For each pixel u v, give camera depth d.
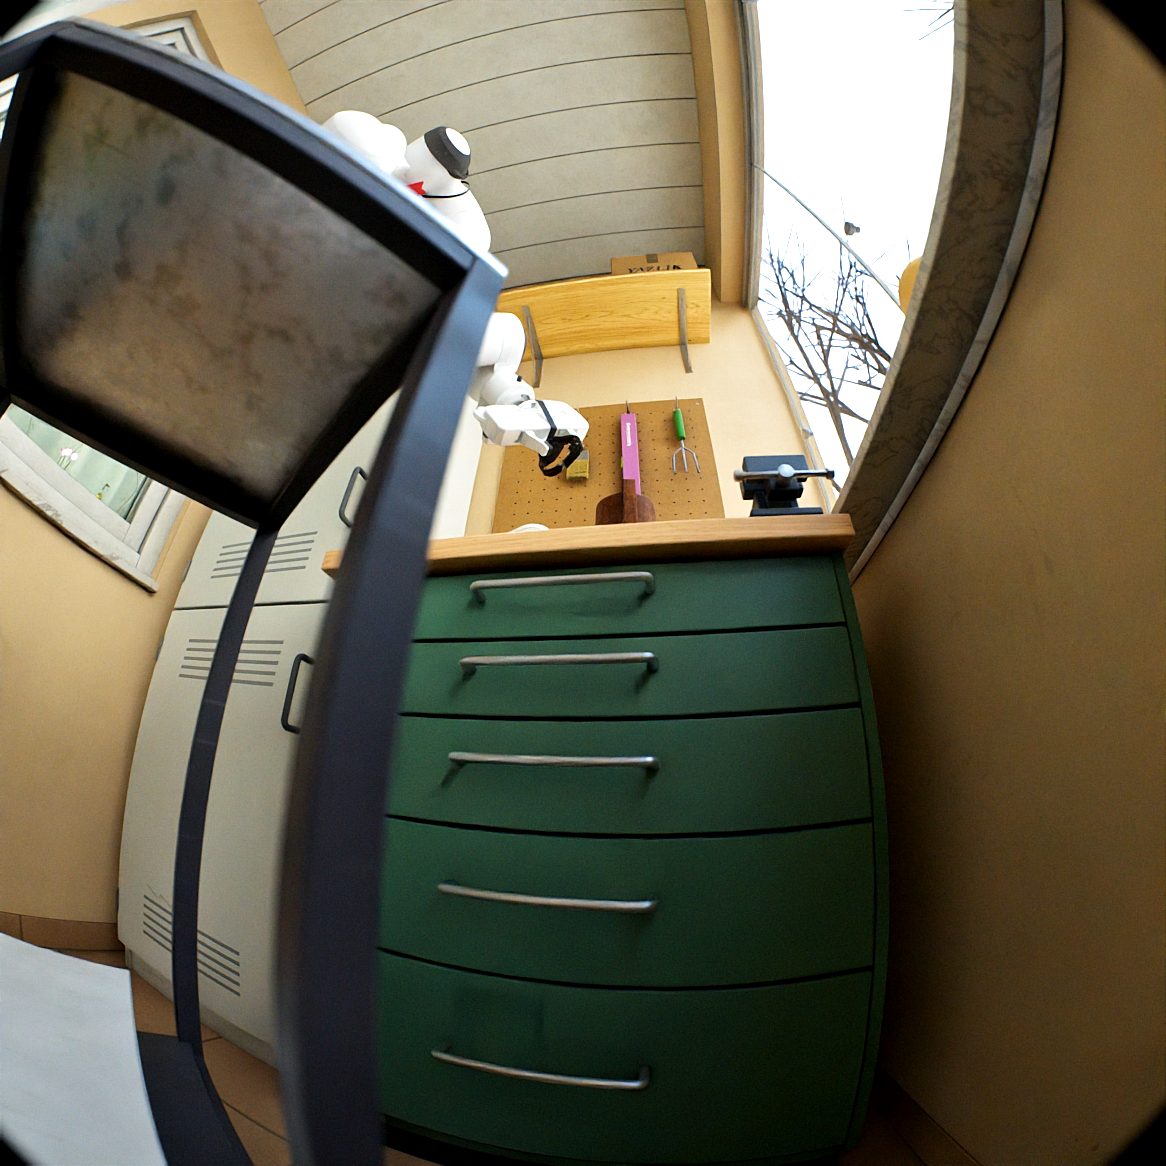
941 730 0.463
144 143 0.122
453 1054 0.346
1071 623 0.249
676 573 0.576
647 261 1.398
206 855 0.574
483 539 0.618
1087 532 0.225
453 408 0.200
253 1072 0.366
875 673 0.673
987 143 0.152
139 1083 0.082
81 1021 0.098
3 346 0.187
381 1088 0.323
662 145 1.326
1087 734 0.217
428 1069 0.337
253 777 0.631
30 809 0.444
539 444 0.708
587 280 1.348
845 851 0.389
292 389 0.348
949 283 0.284
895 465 0.514
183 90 0.093
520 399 0.772
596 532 0.589
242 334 0.288
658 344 1.560
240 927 0.509
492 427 0.688
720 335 1.548
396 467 0.167
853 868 0.378
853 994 0.310
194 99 0.102
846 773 0.427
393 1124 0.305
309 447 0.416
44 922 0.367
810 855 0.397
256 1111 0.273
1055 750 0.255
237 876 0.552
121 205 0.155
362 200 0.193
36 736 0.504
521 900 0.395
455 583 0.630
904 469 0.518
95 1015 0.114
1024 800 0.286
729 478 1.235
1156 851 0.109
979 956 0.278
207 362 0.306
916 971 0.389
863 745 0.435
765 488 0.588
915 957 0.404
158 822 0.614
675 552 0.581
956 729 0.429
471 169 1.441
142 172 0.141
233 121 0.126
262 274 0.245
